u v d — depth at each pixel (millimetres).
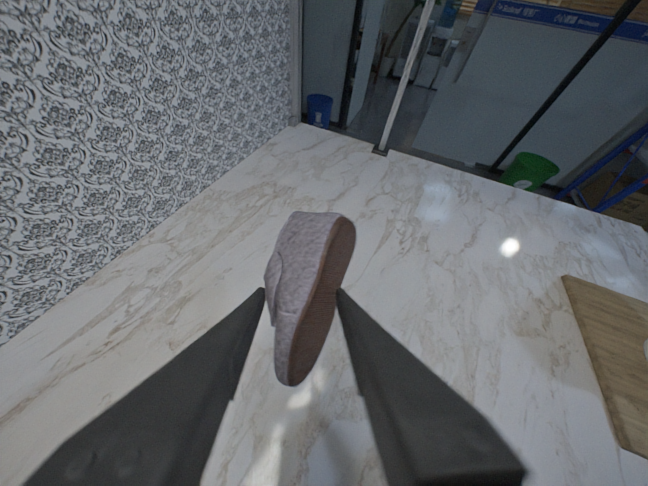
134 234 436
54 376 298
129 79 336
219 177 600
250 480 257
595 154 1999
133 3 307
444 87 2076
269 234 494
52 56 259
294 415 299
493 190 705
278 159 689
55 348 318
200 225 490
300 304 133
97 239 377
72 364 308
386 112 3236
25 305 320
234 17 461
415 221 572
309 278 137
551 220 637
